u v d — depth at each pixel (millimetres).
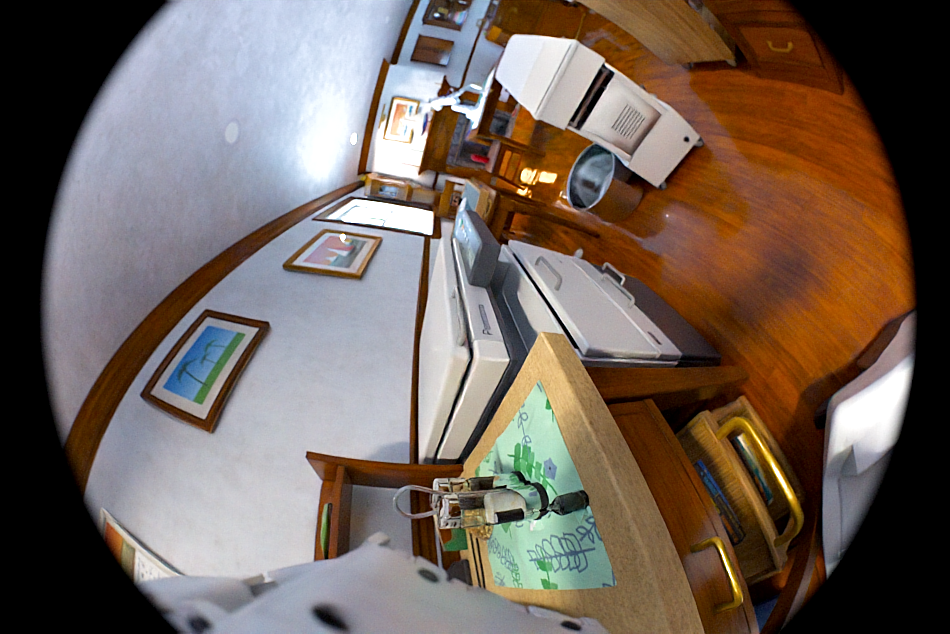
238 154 921
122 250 280
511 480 275
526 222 2543
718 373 446
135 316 399
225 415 520
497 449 365
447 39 2886
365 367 927
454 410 468
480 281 550
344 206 2653
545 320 528
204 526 226
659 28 433
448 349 385
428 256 1976
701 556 106
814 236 280
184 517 198
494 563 288
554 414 256
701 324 750
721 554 83
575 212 1705
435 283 731
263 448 515
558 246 1897
